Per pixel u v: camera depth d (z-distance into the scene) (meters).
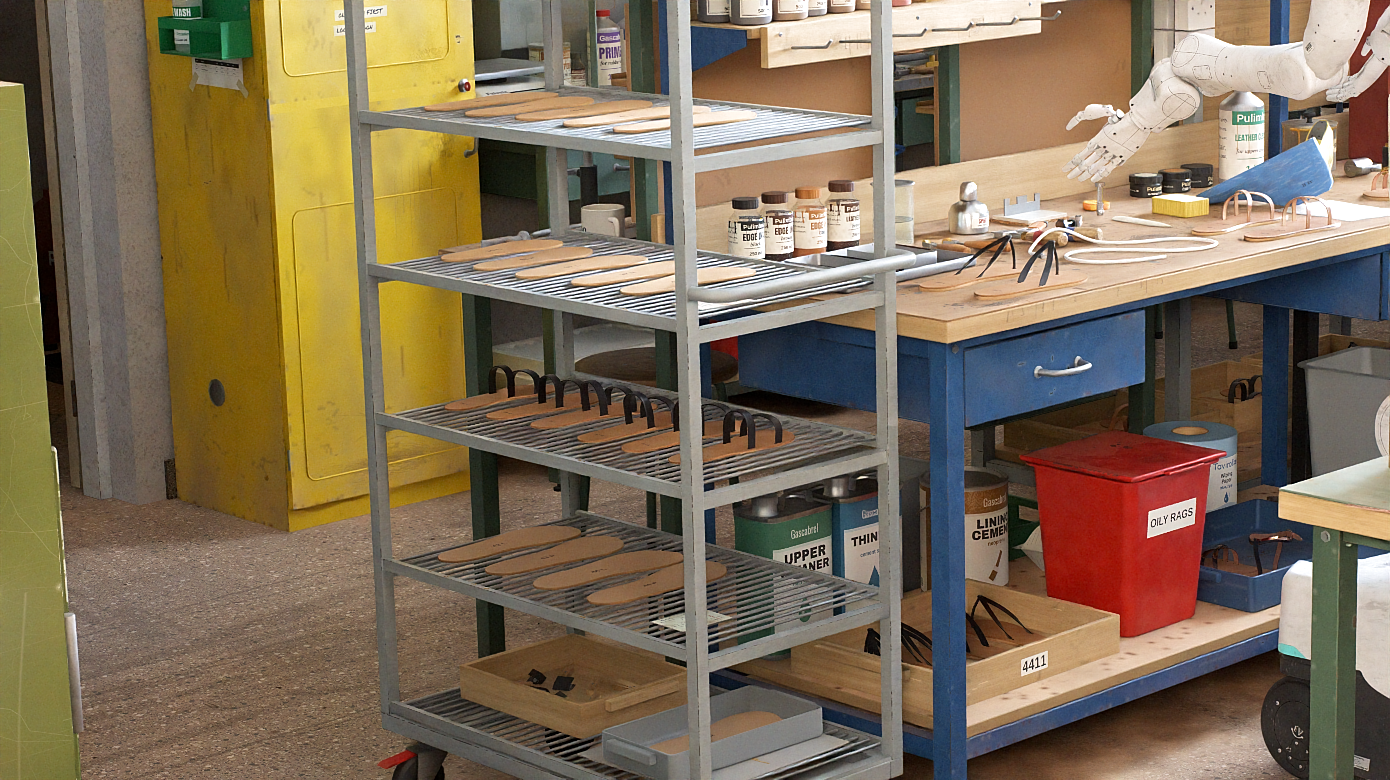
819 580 4.997
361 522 7.175
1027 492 7.275
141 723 5.743
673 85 4.424
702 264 4.995
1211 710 5.639
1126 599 5.402
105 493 7.464
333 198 7.027
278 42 6.863
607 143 4.560
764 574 5.050
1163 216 5.675
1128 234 5.488
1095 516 5.405
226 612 6.462
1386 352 6.176
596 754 4.943
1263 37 6.443
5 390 1.658
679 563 5.121
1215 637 5.416
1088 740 5.493
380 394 5.133
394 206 7.150
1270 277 5.361
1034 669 5.184
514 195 7.407
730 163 4.509
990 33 5.405
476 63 7.648
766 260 4.991
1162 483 5.386
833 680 5.214
